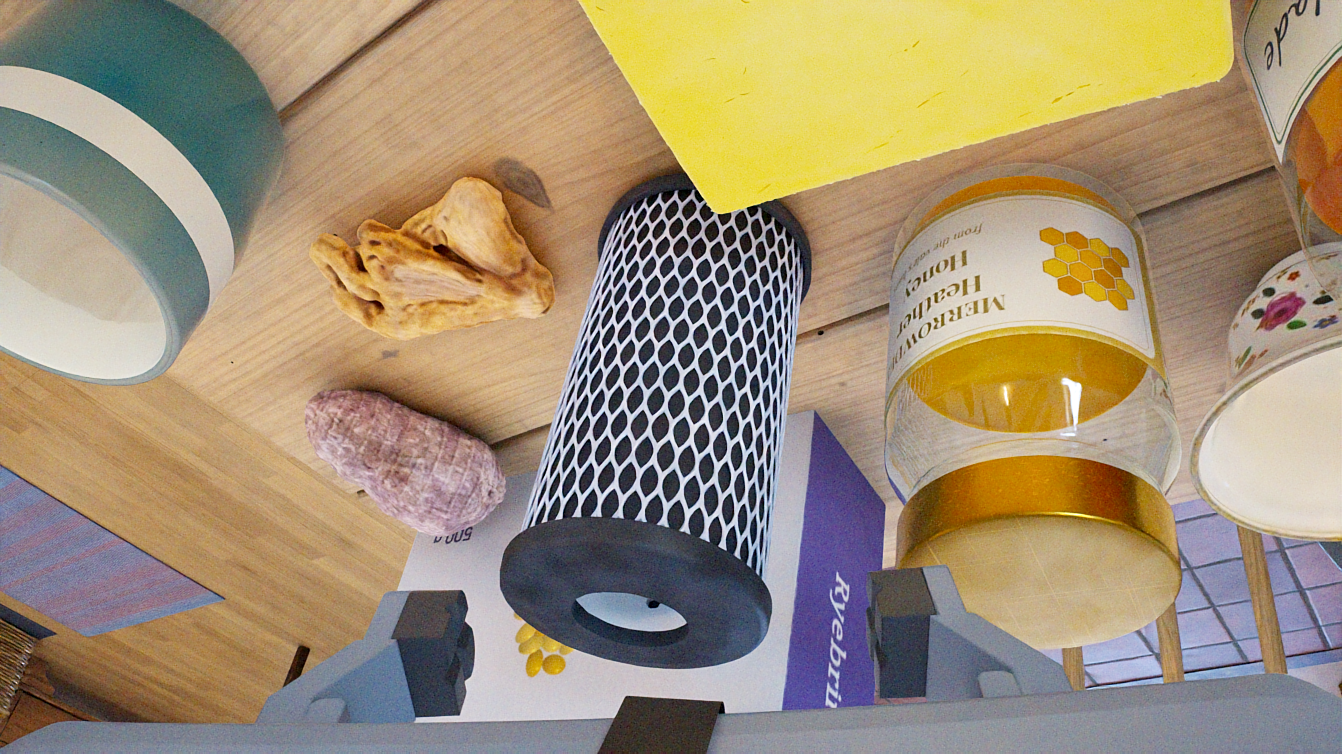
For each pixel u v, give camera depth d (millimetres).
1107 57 200
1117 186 272
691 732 135
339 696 165
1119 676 2132
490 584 402
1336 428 289
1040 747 129
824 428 371
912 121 221
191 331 273
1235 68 238
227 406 437
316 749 138
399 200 323
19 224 298
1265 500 285
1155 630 1956
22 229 298
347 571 2356
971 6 197
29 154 226
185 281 257
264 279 365
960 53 206
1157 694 136
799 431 365
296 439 448
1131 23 193
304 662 2784
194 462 2081
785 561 333
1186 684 138
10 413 2071
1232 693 134
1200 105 248
